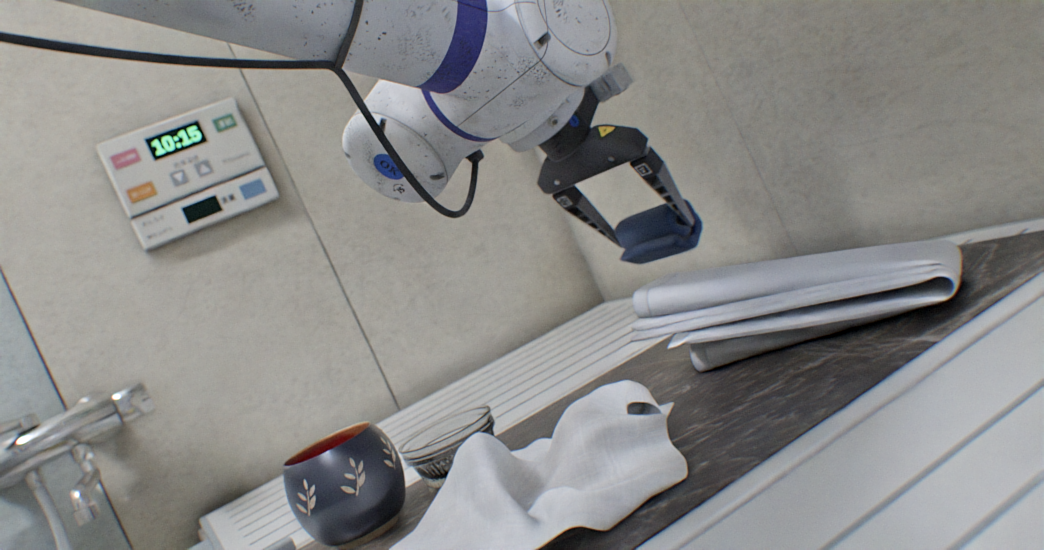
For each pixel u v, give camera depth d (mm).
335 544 643
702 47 951
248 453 1138
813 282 625
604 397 614
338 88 1259
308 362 1183
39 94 1119
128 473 1085
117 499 1076
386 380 1218
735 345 659
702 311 669
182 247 1150
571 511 462
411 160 690
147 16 484
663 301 693
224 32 505
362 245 1235
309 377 1180
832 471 416
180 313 1136
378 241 1244
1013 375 429
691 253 1116
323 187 1228
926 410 435
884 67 768
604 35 599
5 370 1056
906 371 497
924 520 338
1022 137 688
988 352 471
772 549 369
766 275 649
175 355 1126
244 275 1172
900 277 571
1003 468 349
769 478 442
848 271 611
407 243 1258
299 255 1202
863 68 787
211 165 1161
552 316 1319
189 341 1134
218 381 1139
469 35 567
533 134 805
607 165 837
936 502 347
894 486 375
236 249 1174
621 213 1216
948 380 458
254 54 1225
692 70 978
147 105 1163
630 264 1249
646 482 476
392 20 536
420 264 1260
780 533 380
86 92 1139
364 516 630
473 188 683
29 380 1063
